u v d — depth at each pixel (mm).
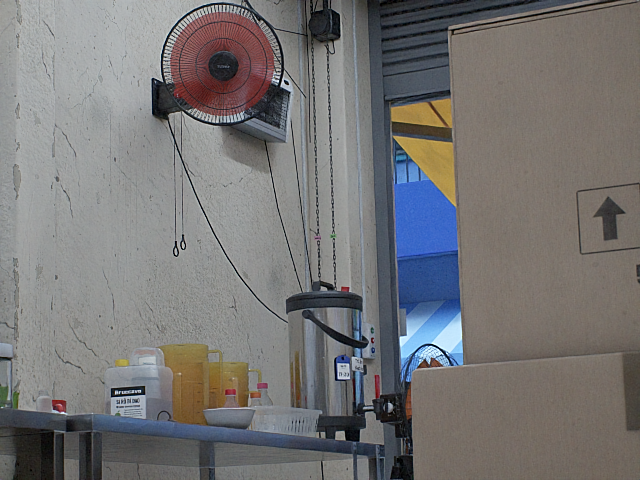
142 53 5696
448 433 1417
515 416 1393
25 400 4680
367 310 6705
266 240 6369
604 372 1366
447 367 1430
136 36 5672
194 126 5964
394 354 6804
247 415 4525
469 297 1449
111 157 5445
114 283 5378
